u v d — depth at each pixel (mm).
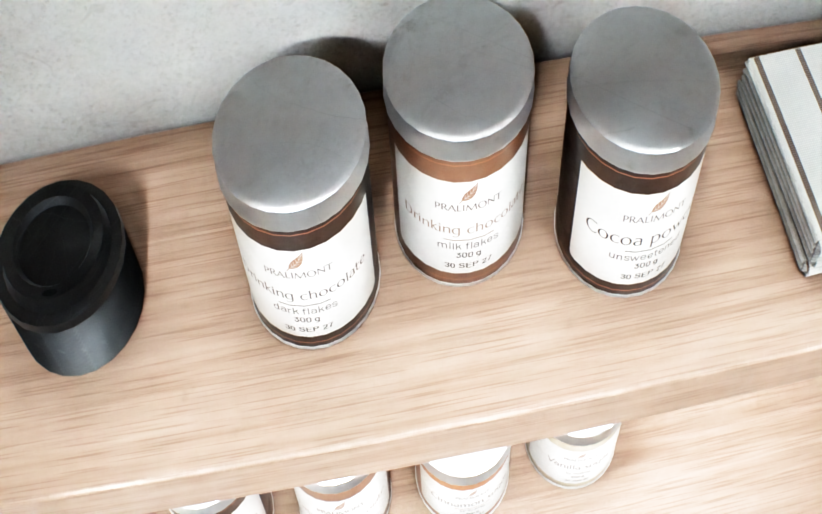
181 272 662
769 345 621
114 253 607
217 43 669
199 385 625
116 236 613
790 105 662
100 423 616
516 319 637
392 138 588
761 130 675
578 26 713
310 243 554
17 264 599
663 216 583
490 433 622
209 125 714
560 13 701
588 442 831
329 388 621
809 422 917
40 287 588
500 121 548
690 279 644
